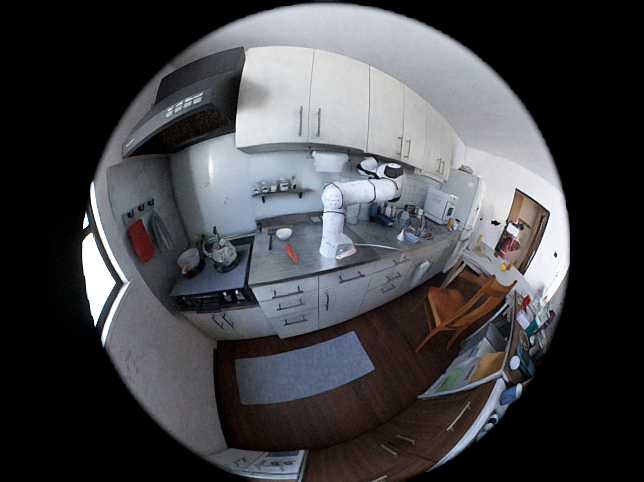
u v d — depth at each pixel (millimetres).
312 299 809
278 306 740
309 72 312
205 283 588
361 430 366
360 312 1213
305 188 1036
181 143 368
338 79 372
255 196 851
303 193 1053
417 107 546
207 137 478
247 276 744
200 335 671
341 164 793
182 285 529
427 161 869
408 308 1361
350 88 422
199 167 605
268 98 361
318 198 1122
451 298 932
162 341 261
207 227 866
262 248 808
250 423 327
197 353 528
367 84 412
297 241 893
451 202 1250
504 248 865
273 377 741
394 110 553
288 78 312
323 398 635
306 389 692
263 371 767
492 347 343
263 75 256
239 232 1015
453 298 926
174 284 556
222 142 593
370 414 485
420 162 855
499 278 617
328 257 760
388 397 591
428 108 553
